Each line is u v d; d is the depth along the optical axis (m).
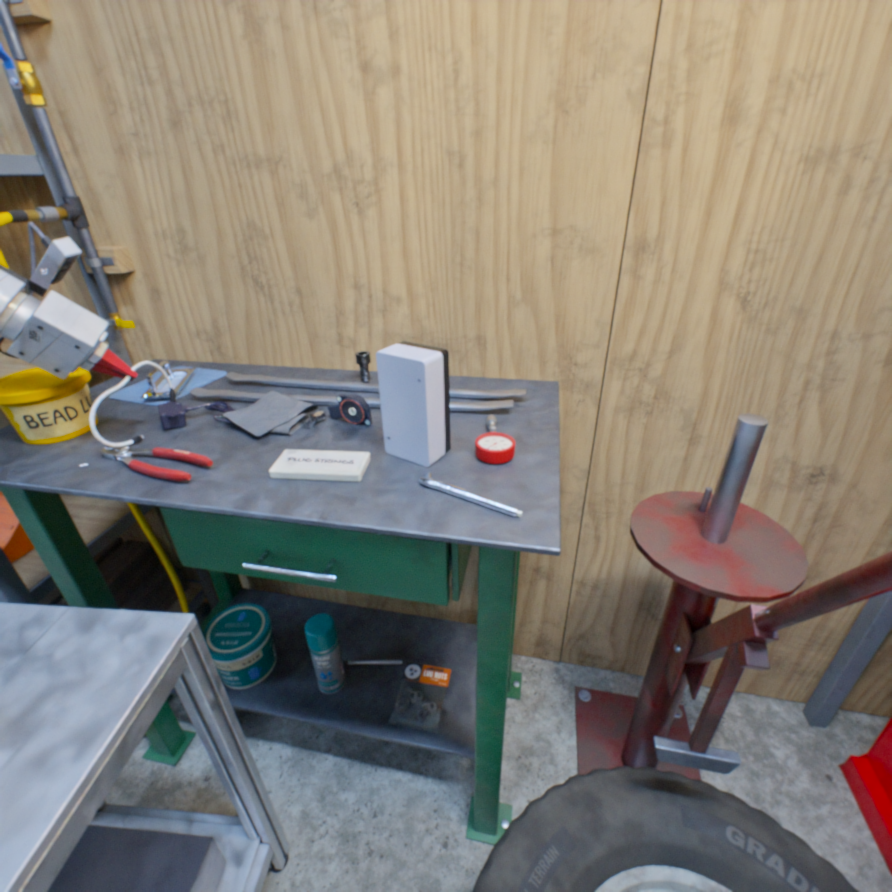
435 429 0.652
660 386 0.913
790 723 1.198
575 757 1.140
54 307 0.625
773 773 1.100
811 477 0.939
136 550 1.388
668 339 0.868
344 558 0.666
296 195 0.881
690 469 0.984
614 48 0.688
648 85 0.708
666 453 0.978
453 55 0.731
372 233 0.886
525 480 0.635
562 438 1.011
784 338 0.827
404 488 0.625
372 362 1.018
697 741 0.752
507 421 0.790
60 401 0.741
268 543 0.684
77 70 0.855
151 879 0.765
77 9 0.807
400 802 1.066
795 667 1.186
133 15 0.794
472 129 0.773
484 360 0.962
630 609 1.207
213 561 0.731
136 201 0.952
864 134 0.676
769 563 0.719
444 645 1.191
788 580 0.688
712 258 0.791
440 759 1.143
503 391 0.860
